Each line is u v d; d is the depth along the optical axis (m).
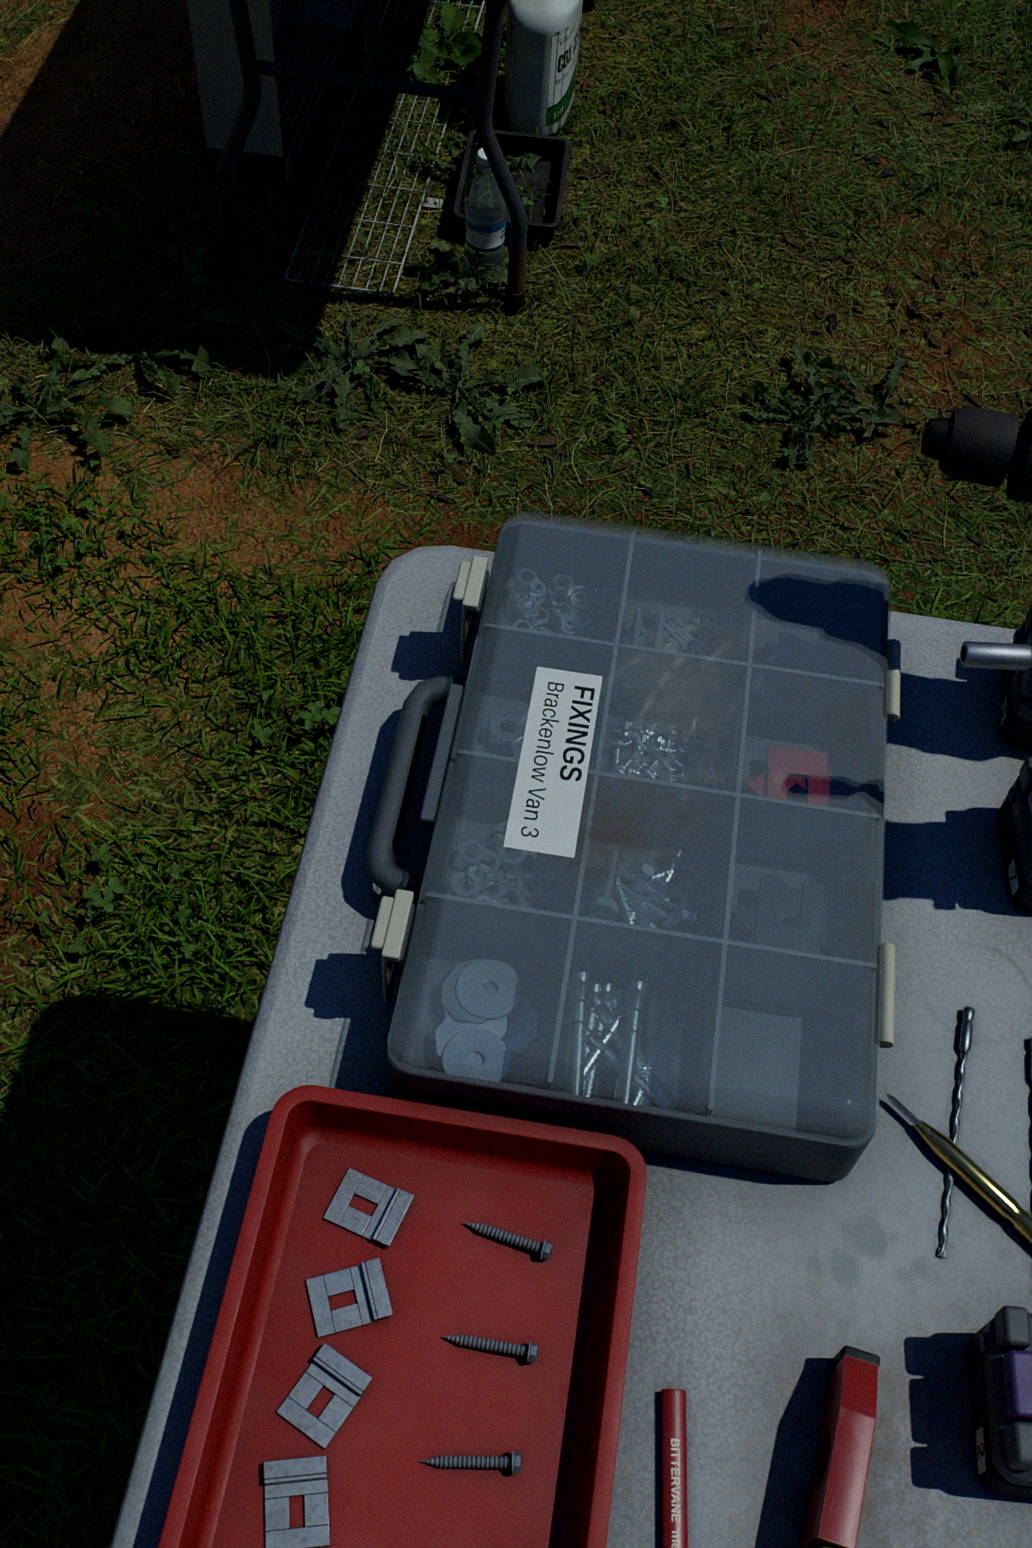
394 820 0.913
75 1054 1.648
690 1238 0.816
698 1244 0.815
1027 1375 0.724
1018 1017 0.899
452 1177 0.825
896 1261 0.815
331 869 0.933
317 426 2.199
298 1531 0.724
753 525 2.130
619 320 2.327
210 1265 0.797
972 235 2.518
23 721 1.887
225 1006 1.687
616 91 2.699
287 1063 0.861
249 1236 0.771
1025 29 2.877
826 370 2.283
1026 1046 0.888
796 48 2.804
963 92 2.749
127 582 2.018
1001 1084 0.874
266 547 2.064
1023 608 2.069
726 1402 0.771
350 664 1.959
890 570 2.094
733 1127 0.792
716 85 2.679
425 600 1.056
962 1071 0.873
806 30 2.839
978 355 2.351
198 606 2.002
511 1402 0.762
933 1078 0.874
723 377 2.296
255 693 1.928
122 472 2.130
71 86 2.657
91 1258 1.527
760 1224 0.822
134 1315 1.500
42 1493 1.405
